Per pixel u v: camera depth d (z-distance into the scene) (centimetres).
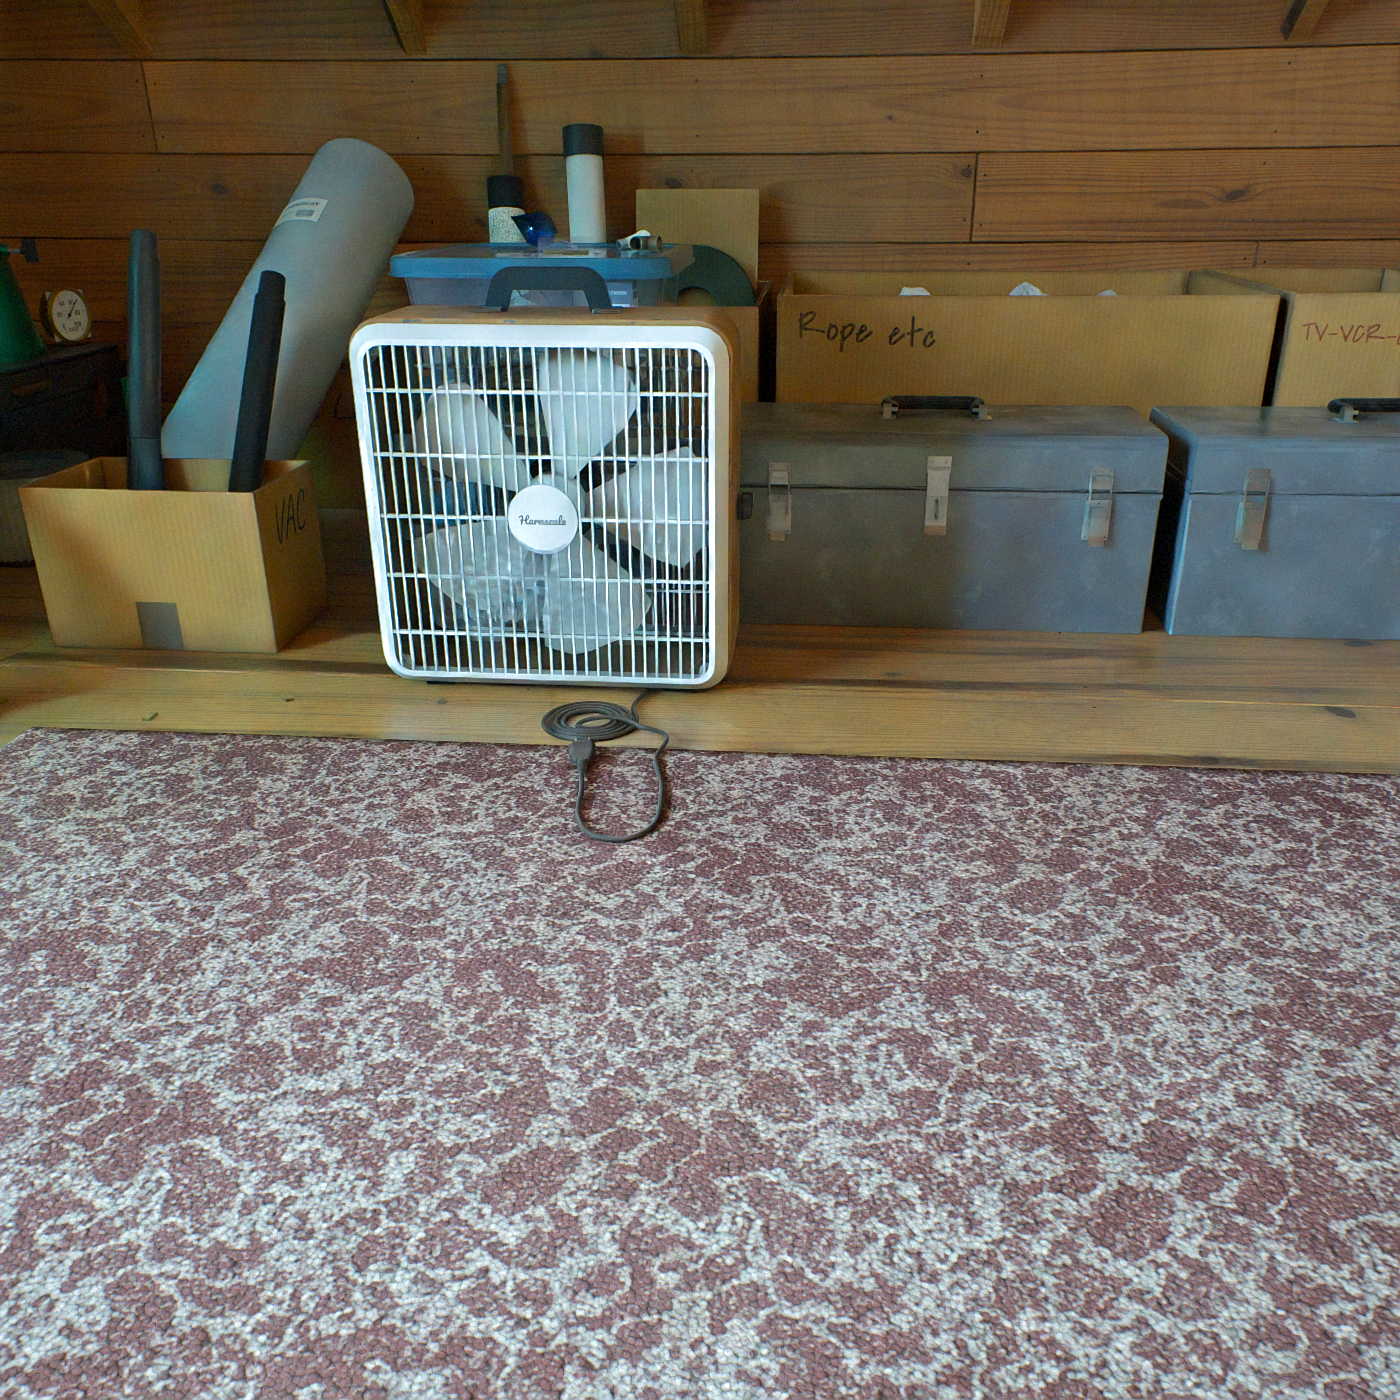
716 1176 69.2
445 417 128.3
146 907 94.8
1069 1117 73.5
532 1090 75.7
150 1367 58.6
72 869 100.1
